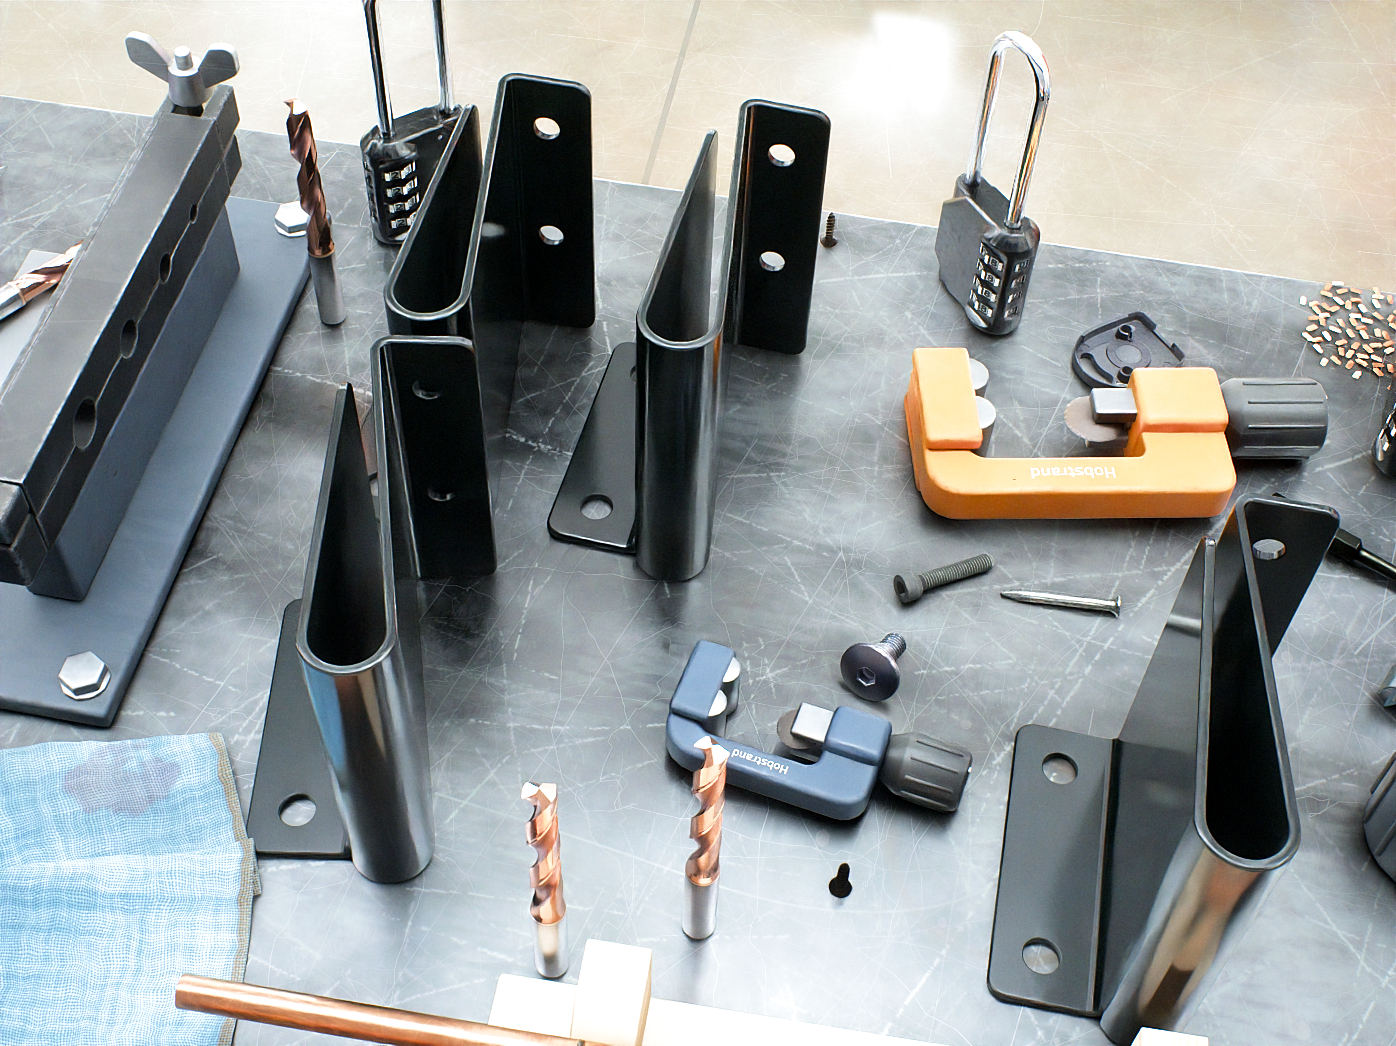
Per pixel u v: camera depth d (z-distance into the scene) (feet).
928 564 2.028
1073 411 2.104
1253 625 1.531
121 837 1.771
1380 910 1.779
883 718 1.819
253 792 1.812
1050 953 1.741
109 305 1.890
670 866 1.787
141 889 1.730
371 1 2.050
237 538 2.022
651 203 2.384
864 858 1.799
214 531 2.027
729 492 2.084
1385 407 2.176
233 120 2.137
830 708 1.907
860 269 2.319
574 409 2.156
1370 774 1.876
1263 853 1.467
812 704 1.909
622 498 2.060
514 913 1.751
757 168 2.001
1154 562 2.040
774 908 1.762
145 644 1.921
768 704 1.907
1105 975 1.680
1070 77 6.856
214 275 2.156
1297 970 1.737
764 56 6.876
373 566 1.839
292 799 1.817
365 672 1.473
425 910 1.750
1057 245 2.358
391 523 1.572
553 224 2.106
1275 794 1.446
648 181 6.414
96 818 1.771
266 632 1.944
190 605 1.963
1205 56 6.963
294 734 1.855
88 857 1.760
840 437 2.141
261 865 1.774
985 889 1.781
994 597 2.003
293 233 2.284
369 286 2.273
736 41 6.928
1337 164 6.592
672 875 1.781
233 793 1.800
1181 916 1.476
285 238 2.285
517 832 1.805
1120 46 6.985
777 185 2.012
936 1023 1.694
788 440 2.136
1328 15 7.154
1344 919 1.772
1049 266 2.333
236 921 1.729
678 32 6.952
